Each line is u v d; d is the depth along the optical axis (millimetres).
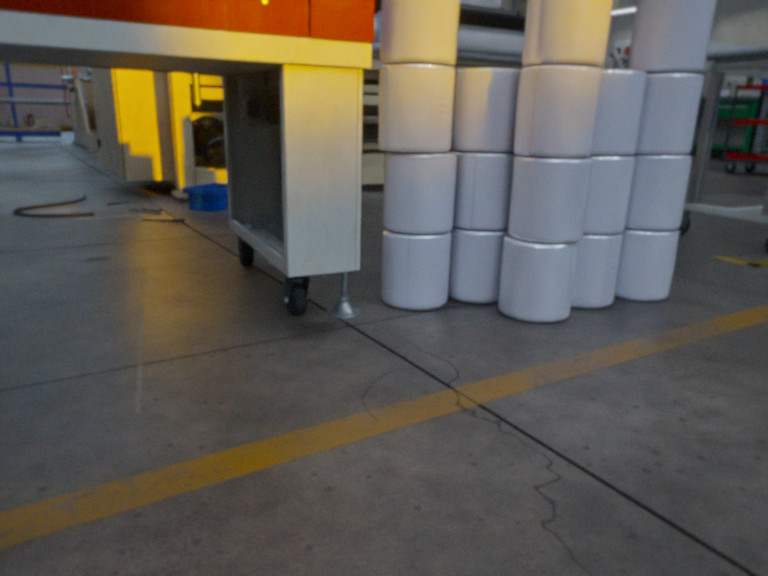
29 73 13219
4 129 8142
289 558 748
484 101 1601
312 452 978
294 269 1509
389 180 1630
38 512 824
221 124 3772
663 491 904
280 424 1063
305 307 1599
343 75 1432
